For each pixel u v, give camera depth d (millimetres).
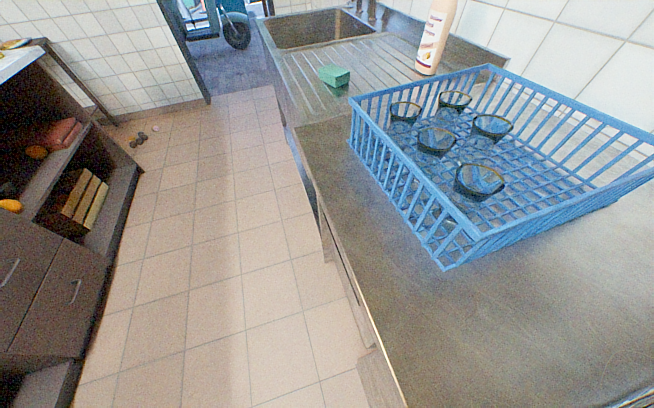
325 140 540
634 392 236
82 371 1039
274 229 1451
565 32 502
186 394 961
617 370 247
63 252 1053
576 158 448
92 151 1634
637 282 301
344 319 1099
